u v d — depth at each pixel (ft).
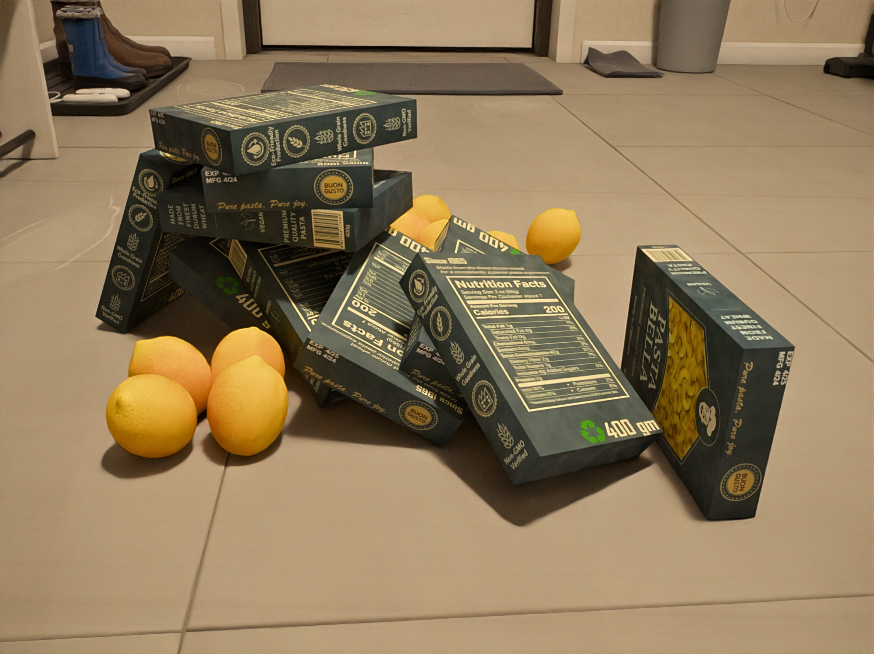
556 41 8.849
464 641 1.525
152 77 7.311
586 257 3.397
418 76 7.621
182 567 1.689
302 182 2.131
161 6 8.261
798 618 1.593
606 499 1.923
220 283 2.421
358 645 1.511
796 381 2.464
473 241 2.422
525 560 1.728
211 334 2.673
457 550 1.752
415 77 7.563
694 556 1.750
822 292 3.102
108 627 1.539
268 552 1.734
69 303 2.873
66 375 2.407
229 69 7.925
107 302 2.624
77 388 2.340
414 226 3.158
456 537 1.790
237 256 2.435
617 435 1.911
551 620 1.576
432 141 5.290
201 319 2.775
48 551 1.724
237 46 8.457
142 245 2.489
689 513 1.882
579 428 1.862
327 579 1.665
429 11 9.050
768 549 1.776
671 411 2.031
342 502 1.892
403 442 2.122
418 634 1.538
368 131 2.294
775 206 4.115
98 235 3.525
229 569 1.685
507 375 1.870
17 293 2.943
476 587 1.653
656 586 1.666
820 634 1.557
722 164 4.883
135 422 1.889
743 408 1.727
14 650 1.485
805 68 8.833
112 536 1.771
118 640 1.511
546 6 9.025
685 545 1.782
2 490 1.908
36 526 1.795
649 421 2.012
